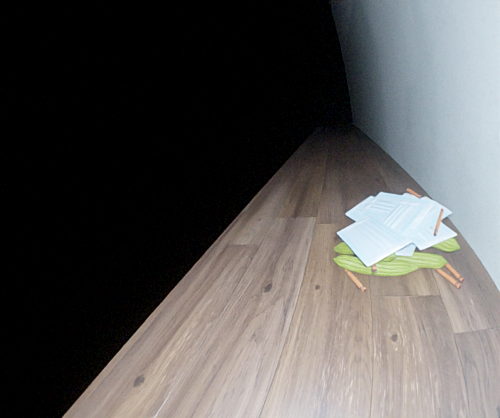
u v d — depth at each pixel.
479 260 0.352
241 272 0.570
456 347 0.225
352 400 0.227
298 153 1.941
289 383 0.280
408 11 0.470
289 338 0.358
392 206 0.466
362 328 0.333
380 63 1.083
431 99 0.546
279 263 0.570
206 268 0.619
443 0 0.262
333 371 0.279
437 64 0.432
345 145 1.916
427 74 0.521
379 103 1.382
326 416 0.218
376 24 0.893
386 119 1.262
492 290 0.272
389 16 0.660
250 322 0.412
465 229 0.432
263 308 0.440
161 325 0.442
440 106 0.494
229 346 0.368
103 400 0.271
